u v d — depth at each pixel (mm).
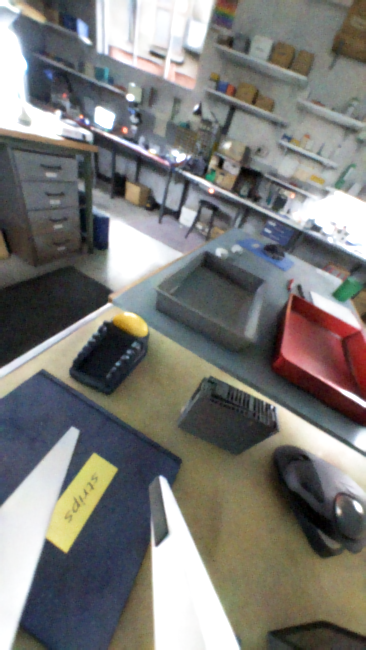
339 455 308
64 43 2963
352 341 634
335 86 2153
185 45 4819
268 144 2613
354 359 578
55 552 151
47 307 1295
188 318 451
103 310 365
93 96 3169
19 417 202
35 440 193
